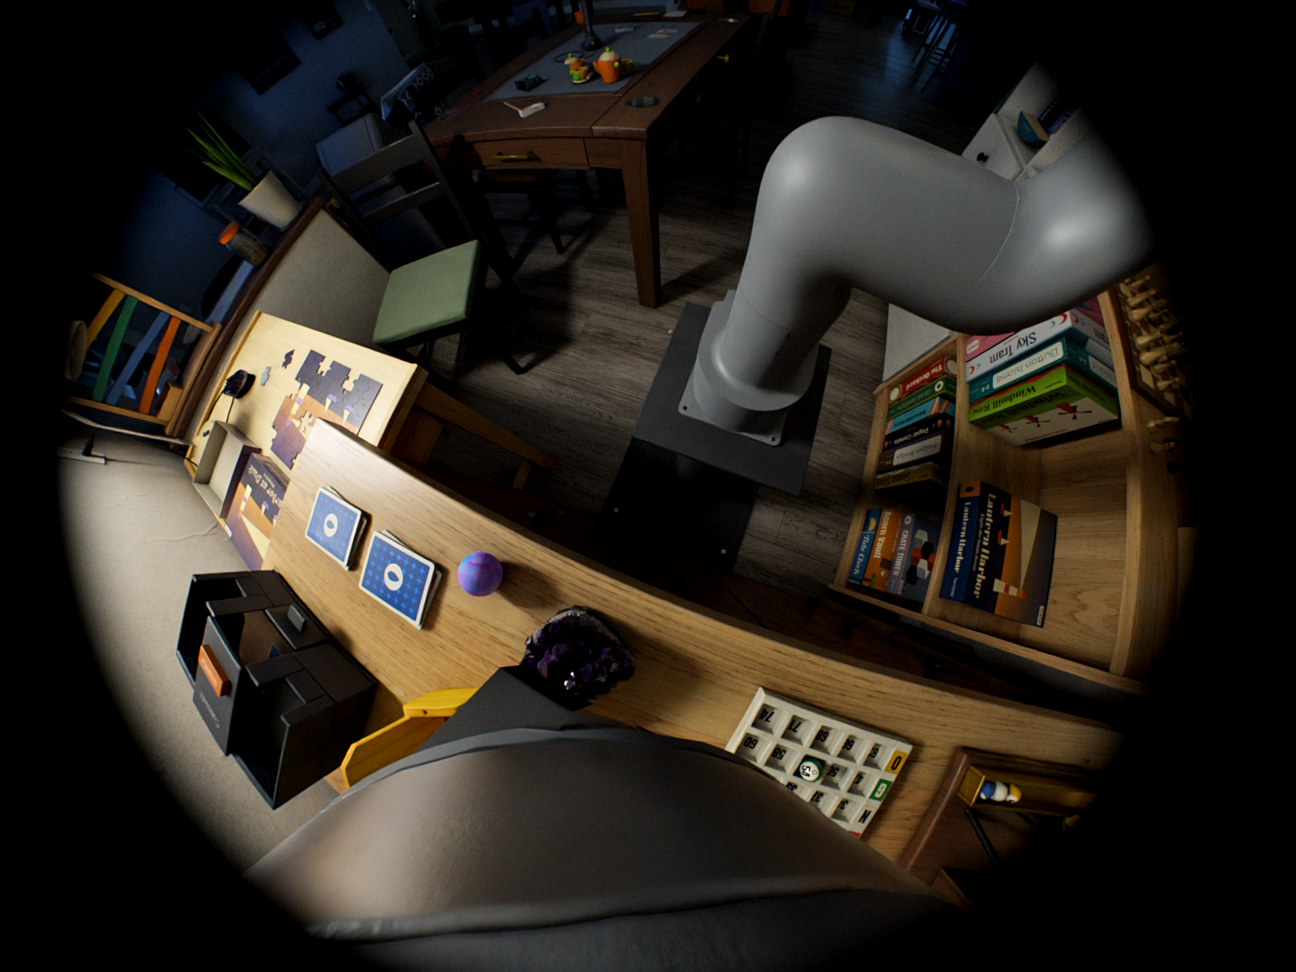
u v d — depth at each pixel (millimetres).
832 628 468
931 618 512
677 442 354
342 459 280
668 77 642
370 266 944
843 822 150
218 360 582
